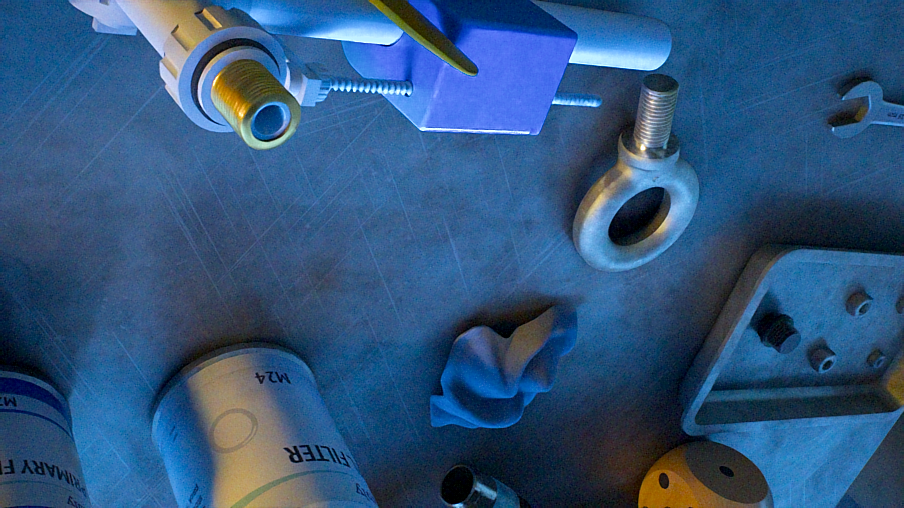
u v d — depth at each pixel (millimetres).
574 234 617
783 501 970
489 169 573
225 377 540
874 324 851
